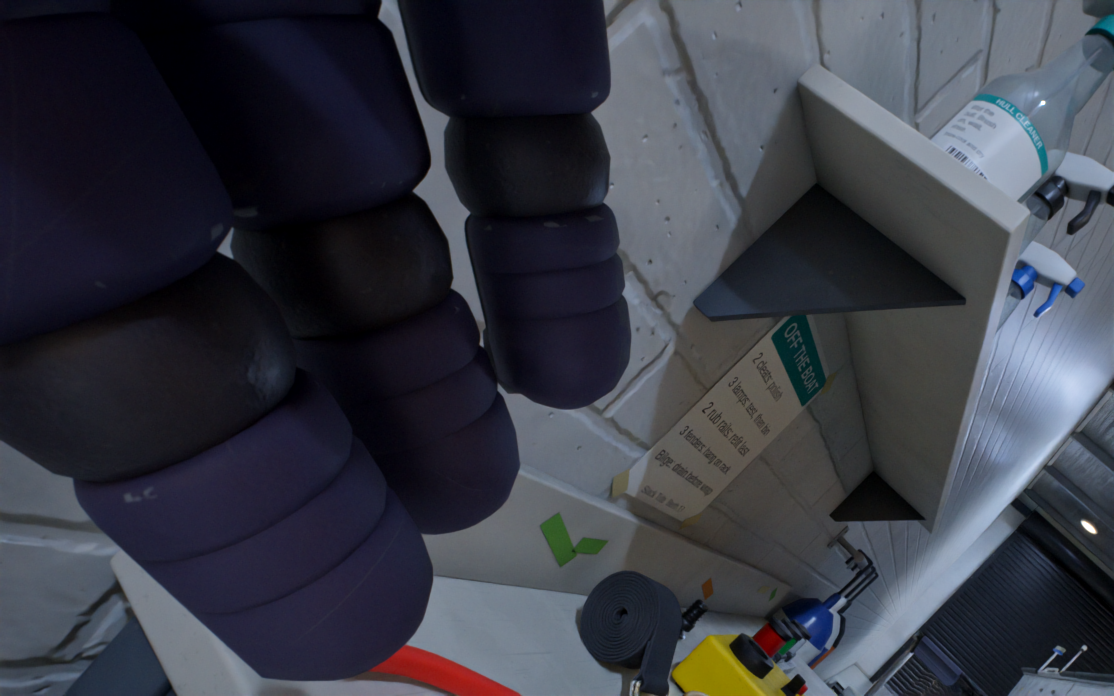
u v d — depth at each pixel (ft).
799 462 3.074
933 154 1.164
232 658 0.837
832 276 1.496
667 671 1.843
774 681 2.368
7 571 0.813
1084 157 1.980
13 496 0.759
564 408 0.234
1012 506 41.041
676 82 1.066
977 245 1.222
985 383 5.096
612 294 0.215
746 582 3.738
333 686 0.949
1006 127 1.368
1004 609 39.717
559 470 1.656
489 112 0.172
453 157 0.181
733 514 2.917
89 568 0.899
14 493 0.757
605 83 0.186
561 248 0.194
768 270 1.527
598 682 1.725
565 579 1.981
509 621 1.591
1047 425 13.952
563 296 0.201
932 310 1.618
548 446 1.548
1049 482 37.024
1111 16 1.469
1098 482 32.114
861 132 1.220
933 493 3.383
